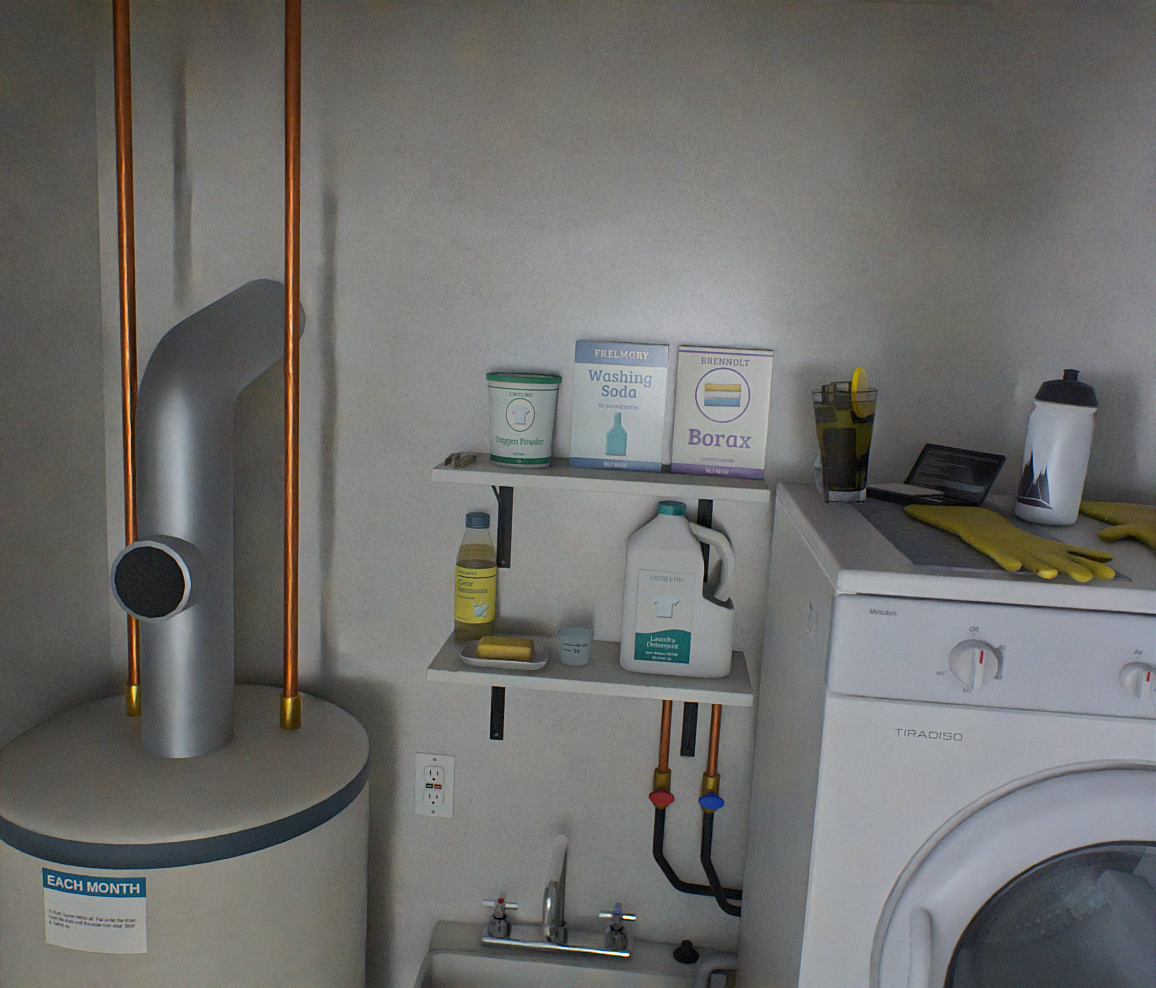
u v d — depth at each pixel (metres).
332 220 1.613
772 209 1.552
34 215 1.478
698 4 1.514
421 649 1.716
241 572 1.722
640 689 1.484
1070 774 0.978
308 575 1.712
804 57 1.513
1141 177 1.499
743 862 1.727
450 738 1.737
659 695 1.483
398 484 1.673
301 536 1.702
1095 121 1.492
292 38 1.350
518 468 1.502
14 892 1.256
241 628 1.738
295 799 1.308
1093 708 0.953
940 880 0.958
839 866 1.005
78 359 1.613
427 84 1.567
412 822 1.768
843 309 1.567
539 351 1.618
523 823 1.750
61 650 1.617
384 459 1.668
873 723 0.978
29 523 1.513
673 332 1.595
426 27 1.553
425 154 1.584
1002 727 0.968
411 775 1.754
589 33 1.534
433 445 1.657
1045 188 1.513
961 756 0.976
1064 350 1.548
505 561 1.675
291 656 1.493
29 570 1.521
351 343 1.642
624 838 1.738
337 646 1.728
